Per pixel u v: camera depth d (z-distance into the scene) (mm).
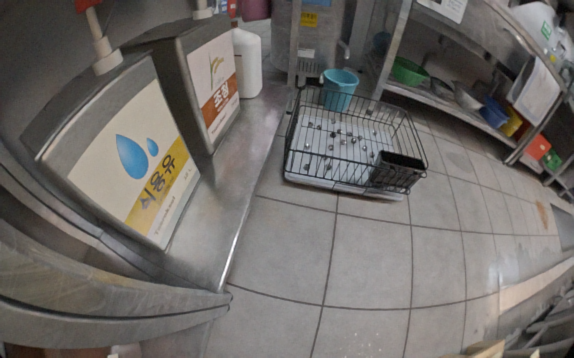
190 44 292
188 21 336
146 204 279
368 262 502
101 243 329
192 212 418
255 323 392
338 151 716
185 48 283
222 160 518
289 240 546
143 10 349
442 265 469
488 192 658
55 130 99
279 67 998
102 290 68
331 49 844
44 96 163
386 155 520
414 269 475
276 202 623
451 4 349
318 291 453
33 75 115
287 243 540
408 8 475
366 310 411
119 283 90
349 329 379
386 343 337
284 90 752
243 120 624
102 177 179
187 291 210
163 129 294
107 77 160
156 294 129
